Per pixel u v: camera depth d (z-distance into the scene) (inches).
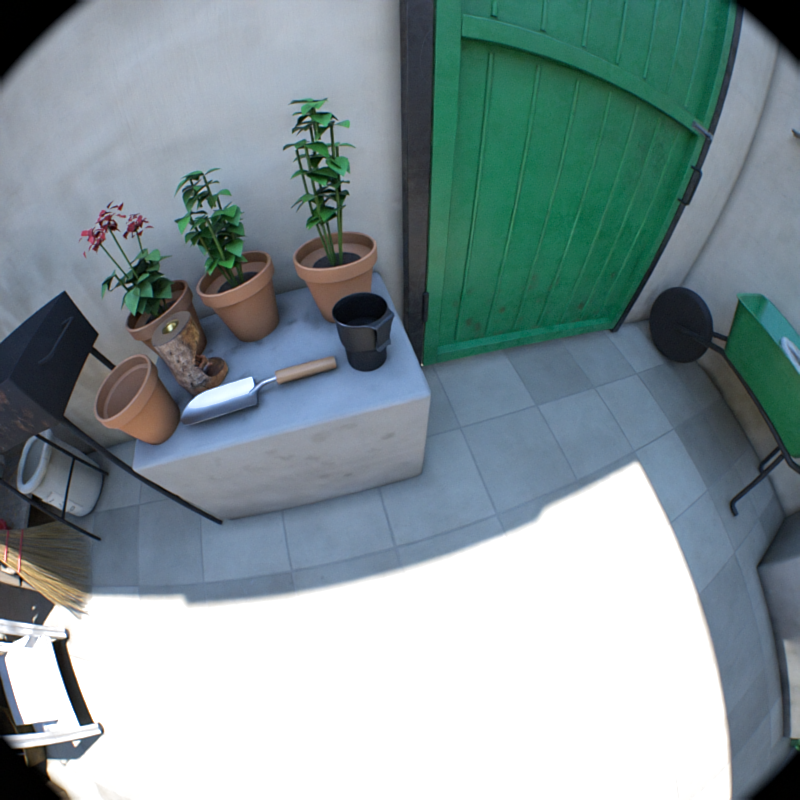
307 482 26.23
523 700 19.34
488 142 18.95
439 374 41.89
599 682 19.10
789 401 17.45
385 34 10.15
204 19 5.13
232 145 14.32
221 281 20.71
